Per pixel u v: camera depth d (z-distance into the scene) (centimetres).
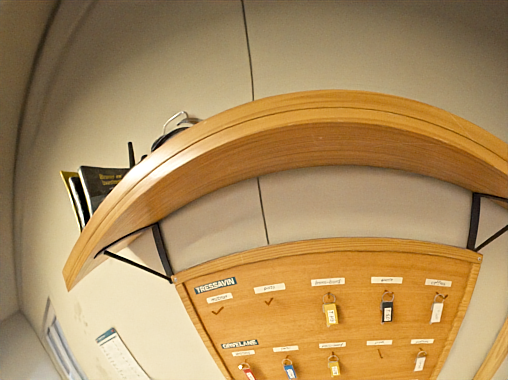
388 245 26.1
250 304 34.3
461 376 56.5
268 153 9.5
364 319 38.2
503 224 20.1
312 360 46.5
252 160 10.4
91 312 25.7
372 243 26.0
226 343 41.0
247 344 41.7
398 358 46.7
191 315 33.6
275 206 22.7
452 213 22.1
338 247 26.6
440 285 31.7
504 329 37.5
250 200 21.2
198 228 22.9
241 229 25.0
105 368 45.1
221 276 29.2
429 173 15.2
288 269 29.7
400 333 40.9
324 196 22.0
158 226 19.0
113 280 23.1
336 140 8.1
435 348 44.3
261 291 32.4
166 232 21.2
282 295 33.4
